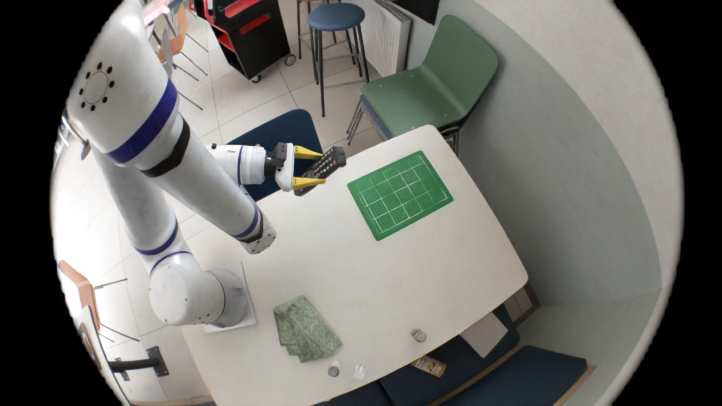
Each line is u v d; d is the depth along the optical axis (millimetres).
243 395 627
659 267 428
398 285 772
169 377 1174
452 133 1249
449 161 917
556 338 860
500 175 1302
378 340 713
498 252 804
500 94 1020
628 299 612
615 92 478
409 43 1457
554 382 539
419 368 877
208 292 554
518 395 607
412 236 824
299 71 2060
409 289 767
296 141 1033
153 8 1793
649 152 421
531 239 1244
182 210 1619
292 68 2078
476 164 1477
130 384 1048
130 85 151
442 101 1210
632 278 598
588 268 869
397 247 812
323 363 685
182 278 482
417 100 1212
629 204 574
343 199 865
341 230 830
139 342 1237
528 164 1059
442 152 930
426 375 907
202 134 1846
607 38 389
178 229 562
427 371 861
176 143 264
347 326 728
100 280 1367
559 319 999
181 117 275
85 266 1387
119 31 101
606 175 653
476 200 867
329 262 795
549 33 607
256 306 740
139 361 995
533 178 1064
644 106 375
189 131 293
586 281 896
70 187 1700
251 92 1987
